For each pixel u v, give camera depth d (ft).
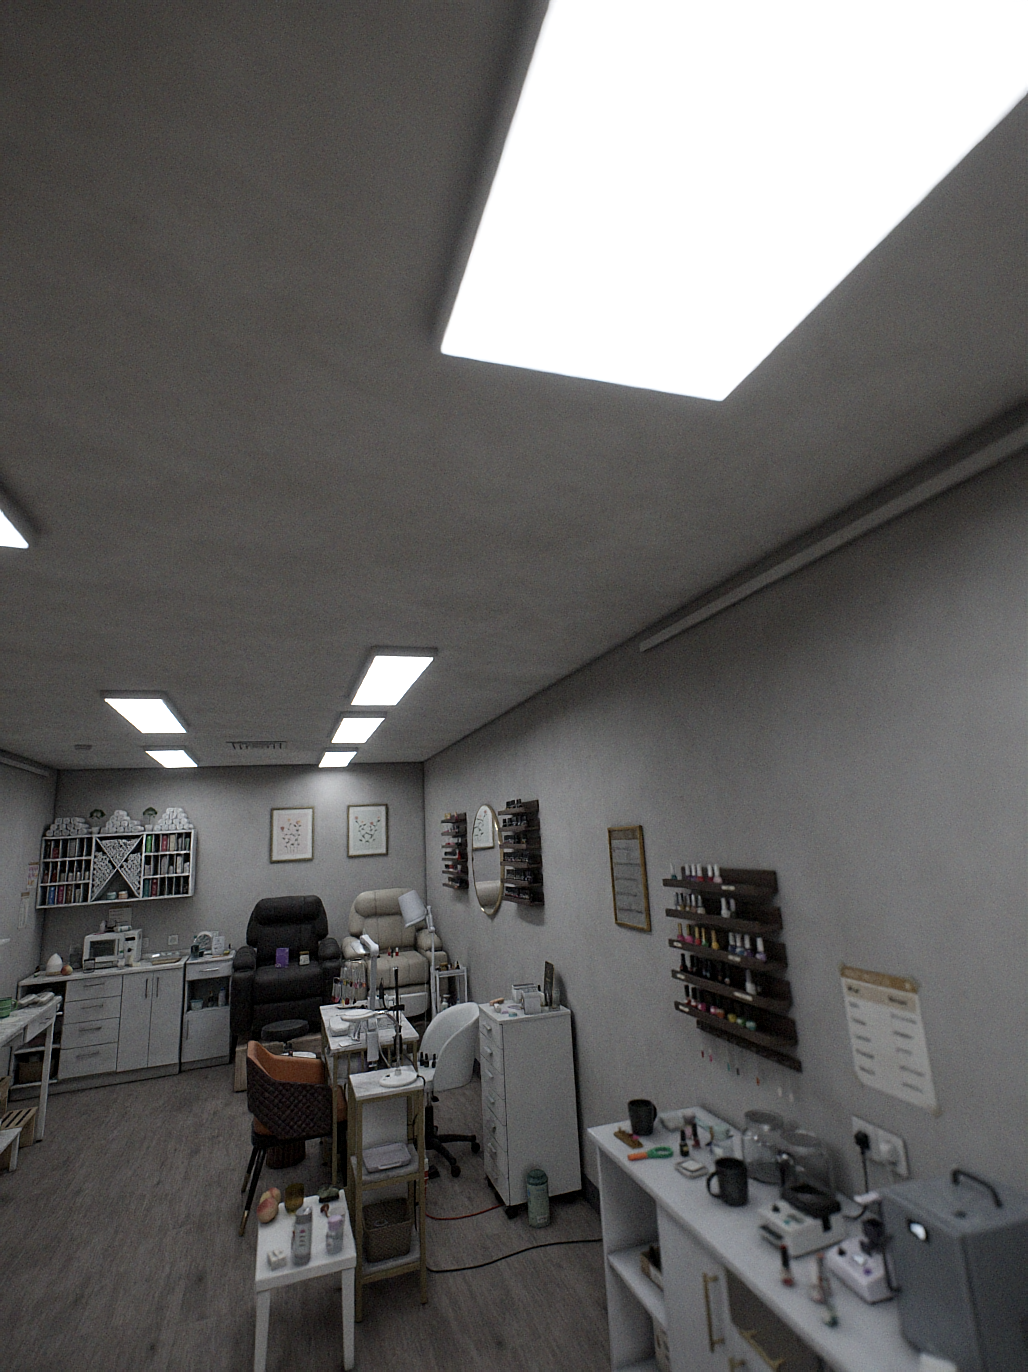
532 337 3.974
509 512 6.405
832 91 2.759
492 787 17.703
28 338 4.000
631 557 7.628
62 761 20.675
